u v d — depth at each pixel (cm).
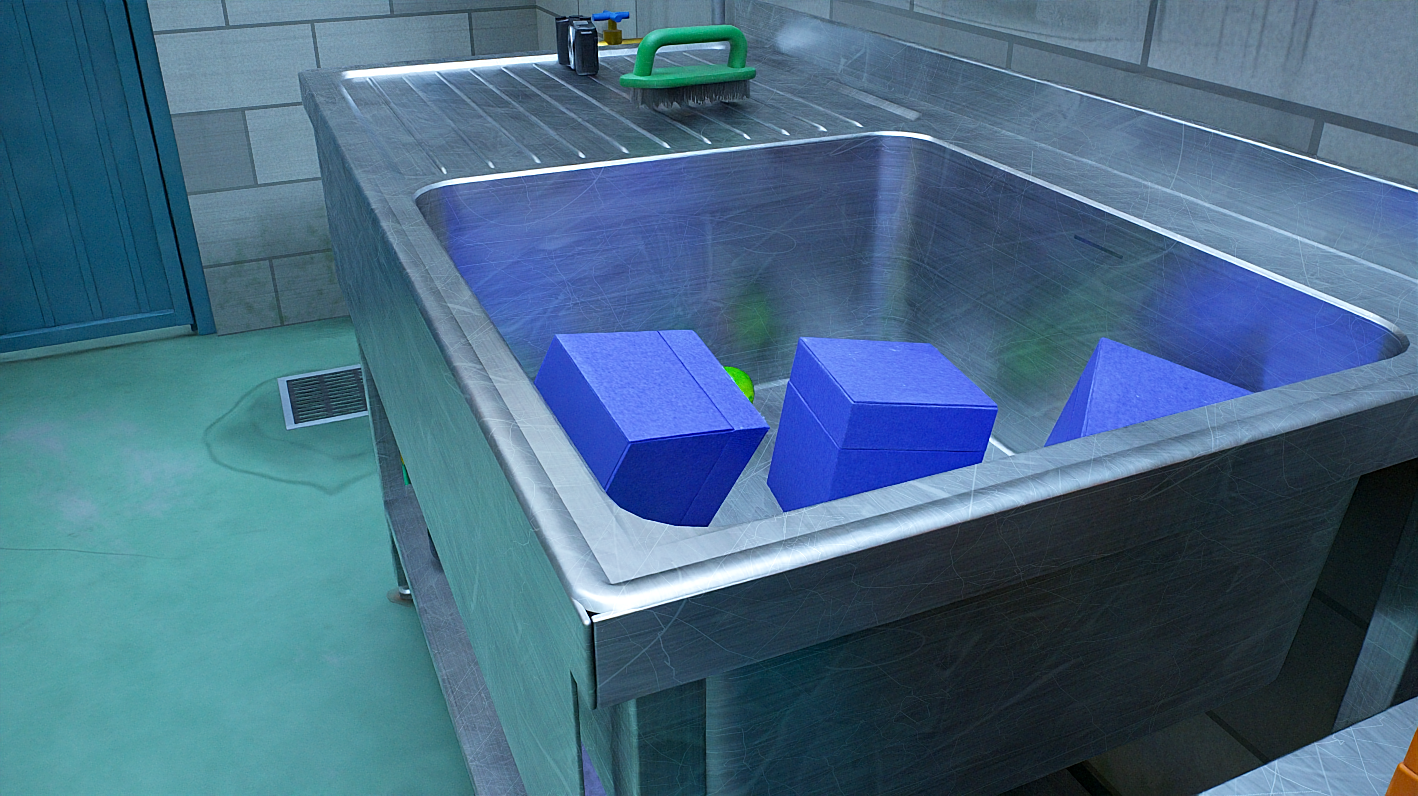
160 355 281.8
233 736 161.0
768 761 59.6
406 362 93.7
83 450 237.5
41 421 249.5
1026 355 107.0
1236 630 74.0
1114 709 72.2
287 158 280.7
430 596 157.6
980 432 89.2
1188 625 71.1
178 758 156.9
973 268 112.8
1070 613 64.8
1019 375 108.4
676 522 94.9
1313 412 59.9
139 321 285.1
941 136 116.6
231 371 273.1
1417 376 63.9
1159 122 98.4
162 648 178.7
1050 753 71.4
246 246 285.7
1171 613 69.5
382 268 91.9
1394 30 79.2
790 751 59.9
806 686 57.9
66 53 255.2
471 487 71.1
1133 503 55.7
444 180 101.9
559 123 125.1
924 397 87.7
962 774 68.2
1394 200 79.0
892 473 88.8
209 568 198.7
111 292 281.7
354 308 139.4
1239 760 106.9
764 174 114.8
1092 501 54.2
